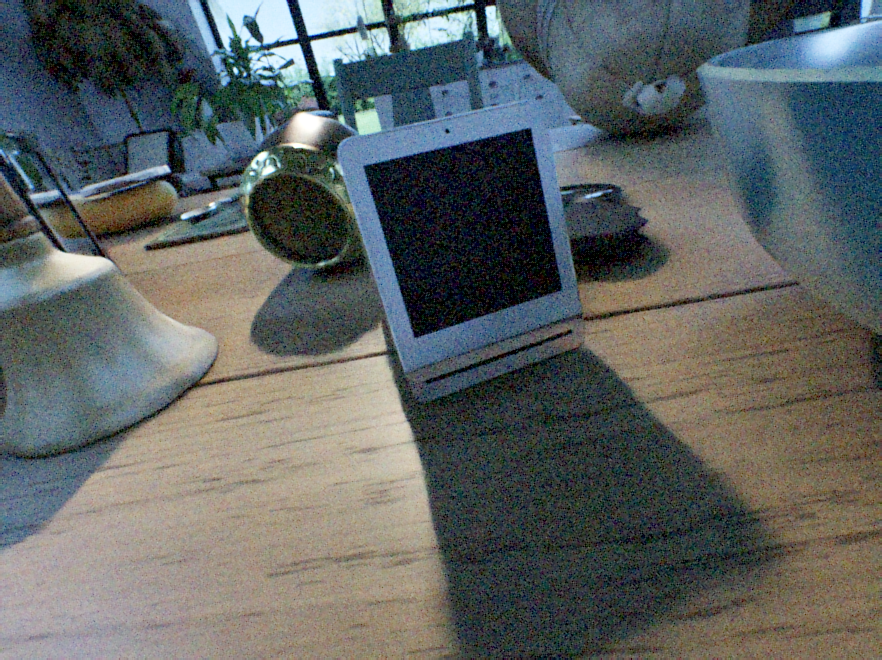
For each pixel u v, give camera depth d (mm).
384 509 111
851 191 71
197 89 1721
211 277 299
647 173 347
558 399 136
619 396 133
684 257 207
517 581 90
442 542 101
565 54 423
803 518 92
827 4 901
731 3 369
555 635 81
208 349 194
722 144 112
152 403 165
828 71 66
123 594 103
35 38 3538
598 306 181
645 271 201
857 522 89
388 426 138
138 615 98
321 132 236
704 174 318
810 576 82
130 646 92
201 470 135
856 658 71
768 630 76
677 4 359
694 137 433
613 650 77
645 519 97
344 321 207
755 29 514
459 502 109
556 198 143
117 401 160
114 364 163
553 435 123
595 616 82
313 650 85
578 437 121
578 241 207
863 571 82
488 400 141
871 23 172
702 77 109
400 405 146
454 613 87
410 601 90
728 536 91
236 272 300
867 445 104
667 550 91
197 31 4074
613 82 411
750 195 104
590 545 94
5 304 145
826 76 66
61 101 4083
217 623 93
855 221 74
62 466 148
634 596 84
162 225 494
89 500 132
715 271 190
